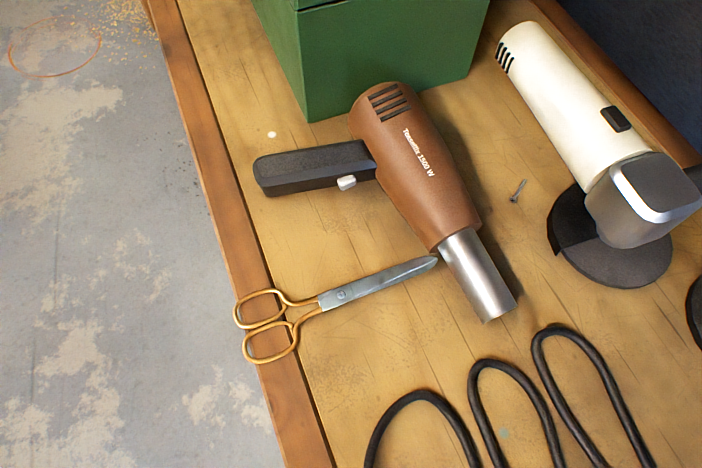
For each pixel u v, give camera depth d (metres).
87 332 0.613
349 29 0.437
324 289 0.434
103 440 0.552
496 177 0.497
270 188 0.453
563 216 0.457
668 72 0.603
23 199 0.711
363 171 0.449
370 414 0.382
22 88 0.820
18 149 0.756
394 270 0.434
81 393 0.577
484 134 0.525
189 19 0.613
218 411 0.569
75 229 0.687
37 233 0.683
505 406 0.386
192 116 0.533
